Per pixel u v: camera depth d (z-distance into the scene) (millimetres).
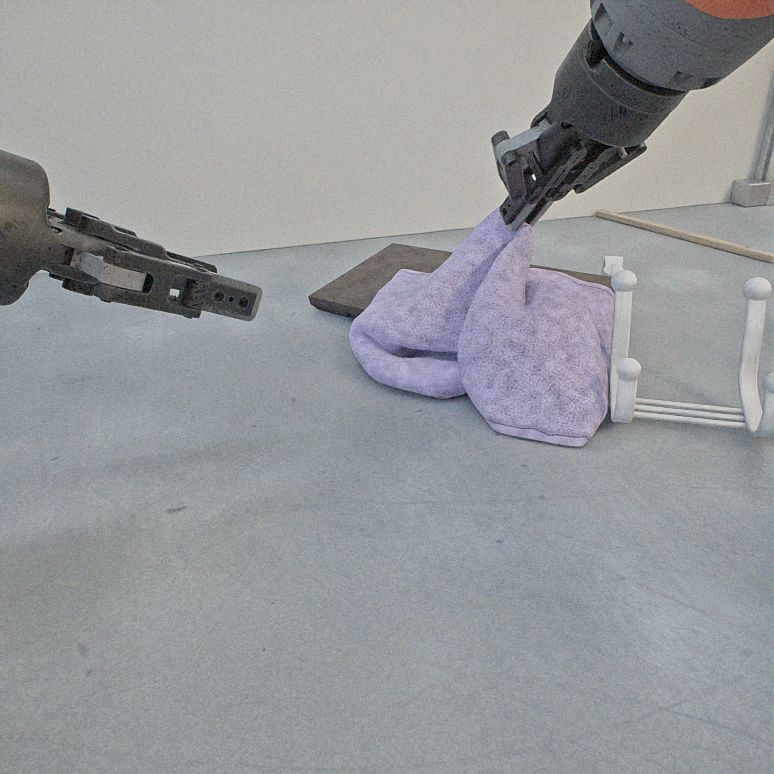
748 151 1077
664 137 1019
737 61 365
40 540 408
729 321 684
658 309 713
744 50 356
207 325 689
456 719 302
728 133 1050
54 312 724
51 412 541
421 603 362
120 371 602
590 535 407
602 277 634
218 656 333
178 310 351
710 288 766
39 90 749
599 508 429
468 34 863
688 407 516
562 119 437
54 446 498
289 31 799
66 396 563
